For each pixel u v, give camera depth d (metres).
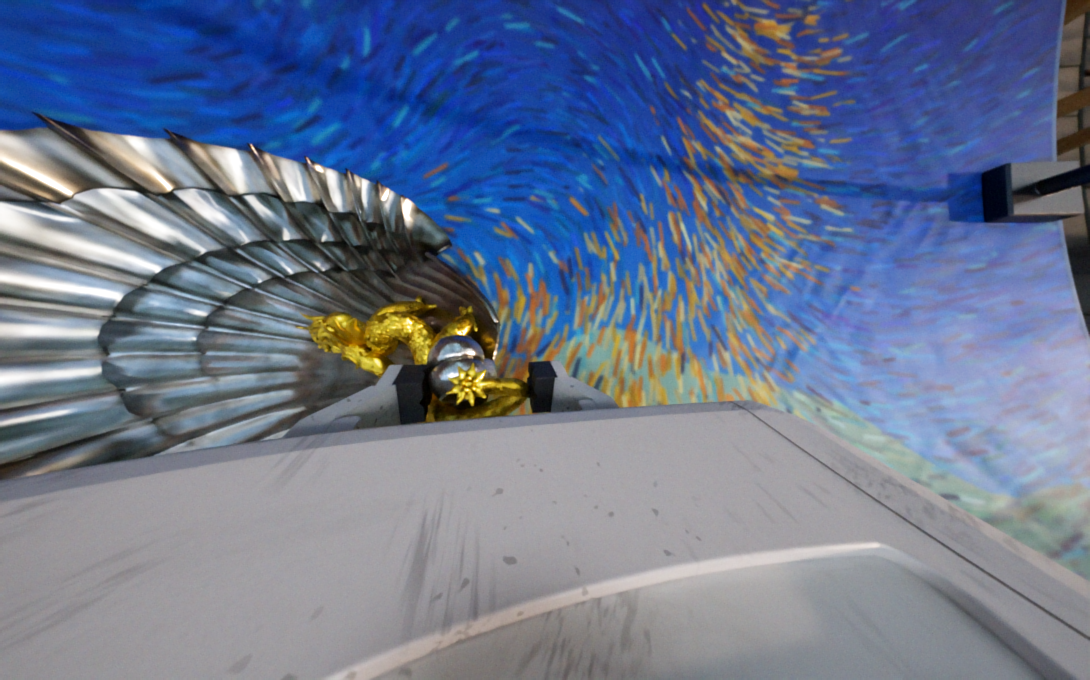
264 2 0.248
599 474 0.055
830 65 0.349
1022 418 0.323
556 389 0.106
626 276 0.275
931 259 0.337
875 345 0.313
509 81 0.279
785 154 0.327
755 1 0.341
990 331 0.334
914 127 0.356
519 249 0.259
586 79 0.295
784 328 0.298
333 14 0.257
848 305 0.315
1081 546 0.309
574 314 0.260
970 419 0.315
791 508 0.054
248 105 0.236
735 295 0.294
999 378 0.327
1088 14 1.564
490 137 0.268
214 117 0.231
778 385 0.288
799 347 0.298
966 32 0.377
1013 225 0.356
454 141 0.261
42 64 0.220
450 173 0.257
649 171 0.295
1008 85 0.376
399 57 0.262
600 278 0.270
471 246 0.251
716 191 0.307
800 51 0.345
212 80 0.234
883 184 0.342
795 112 0.336
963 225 0.348
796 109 0.336
